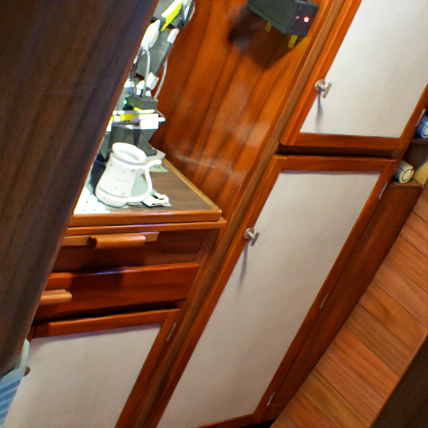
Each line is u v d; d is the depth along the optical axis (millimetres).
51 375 2348
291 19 2201
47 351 2287
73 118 554
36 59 532
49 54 530
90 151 582
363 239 2927
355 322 3132
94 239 2122
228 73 2436
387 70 2488
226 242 2507
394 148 2708
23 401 2338
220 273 2539
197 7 2504
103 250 2233
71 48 531
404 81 2564
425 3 2427
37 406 2383
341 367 3143
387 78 2508
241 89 2407
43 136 552
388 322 3057
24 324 633
